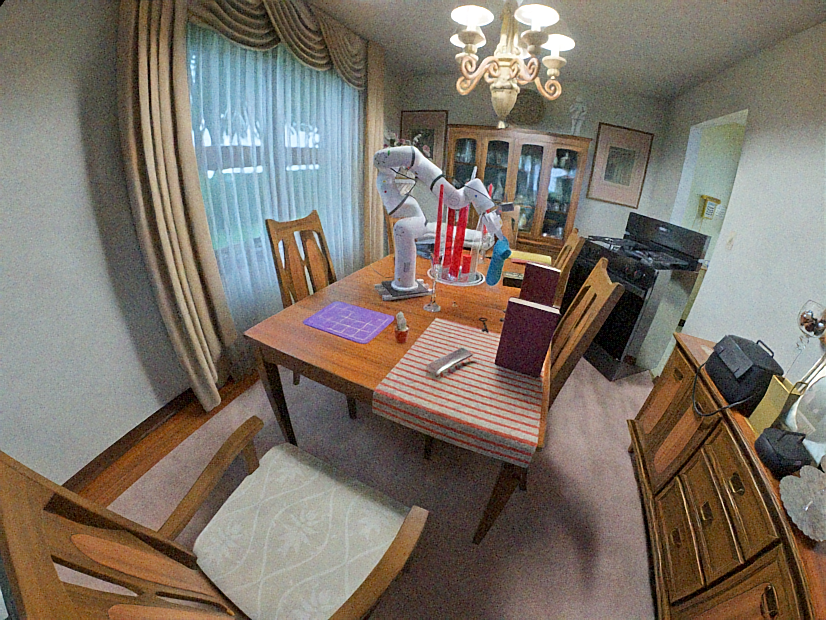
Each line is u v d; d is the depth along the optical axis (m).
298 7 1.186
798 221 0.713
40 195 0.574
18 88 0.317
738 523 0.474
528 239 2.903
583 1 1.046
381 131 2.412
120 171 0.884
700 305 1.518
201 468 1.131
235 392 1.641
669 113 2.066
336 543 0.590
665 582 0.648
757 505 0.439
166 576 0.311
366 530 0.632
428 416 0.699
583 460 1.354
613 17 1.106
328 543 0.586
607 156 2.531
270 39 1.122
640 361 1.939
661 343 1.927
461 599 0.798
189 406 1.472
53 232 0.668
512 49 1.074
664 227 1.856
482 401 0.737
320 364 0.833
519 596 0.799
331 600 0.474
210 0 0.738
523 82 1.121
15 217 0.494
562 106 2.496
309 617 0.433
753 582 0.326
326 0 1.265
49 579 0.095
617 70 1.808
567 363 0.887
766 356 0.622
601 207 2.792
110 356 1.013
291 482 0.723
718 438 0.701
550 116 2.588
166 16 0.628
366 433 1.478
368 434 1.473
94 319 0.917
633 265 1.674
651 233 1.982
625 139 2.378
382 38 1.885
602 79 2.092
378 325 1.054
